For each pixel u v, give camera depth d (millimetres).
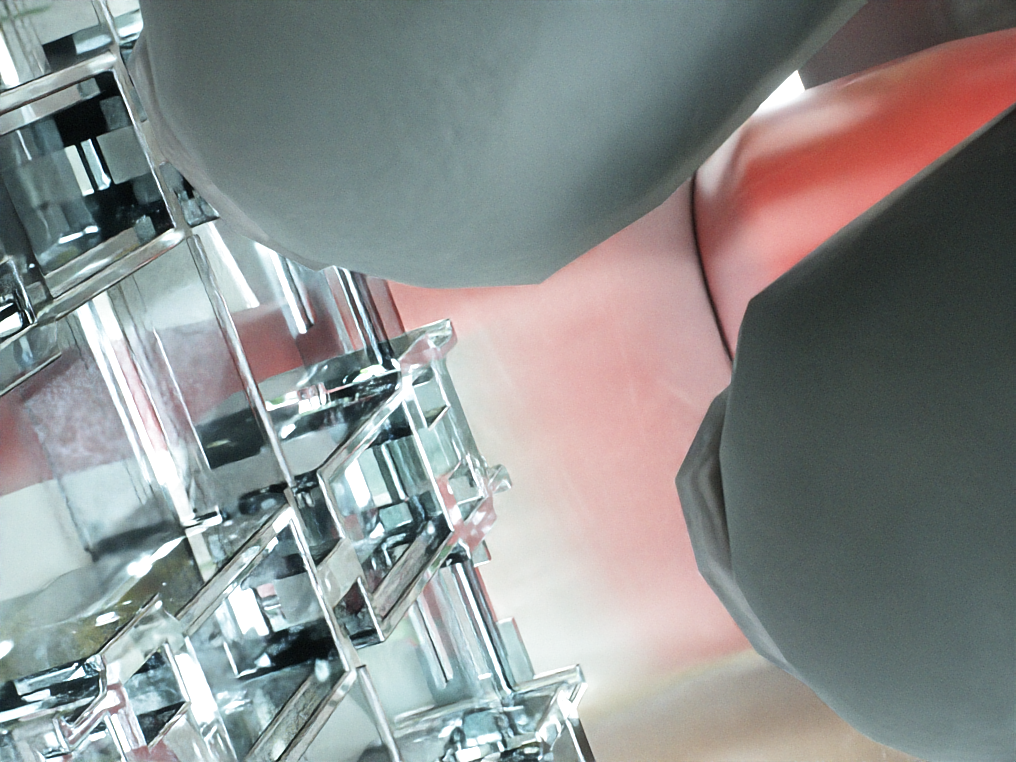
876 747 371
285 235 70
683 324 337
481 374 251
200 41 67
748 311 70
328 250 69
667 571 294
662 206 346
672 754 274
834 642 66
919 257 66
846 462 65
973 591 64
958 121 344
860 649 66
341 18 64
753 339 70
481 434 246
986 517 63
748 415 68
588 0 65
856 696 67
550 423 268
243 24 65
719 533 74
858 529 65
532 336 271
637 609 278
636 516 288
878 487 64
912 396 64
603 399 290
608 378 295
